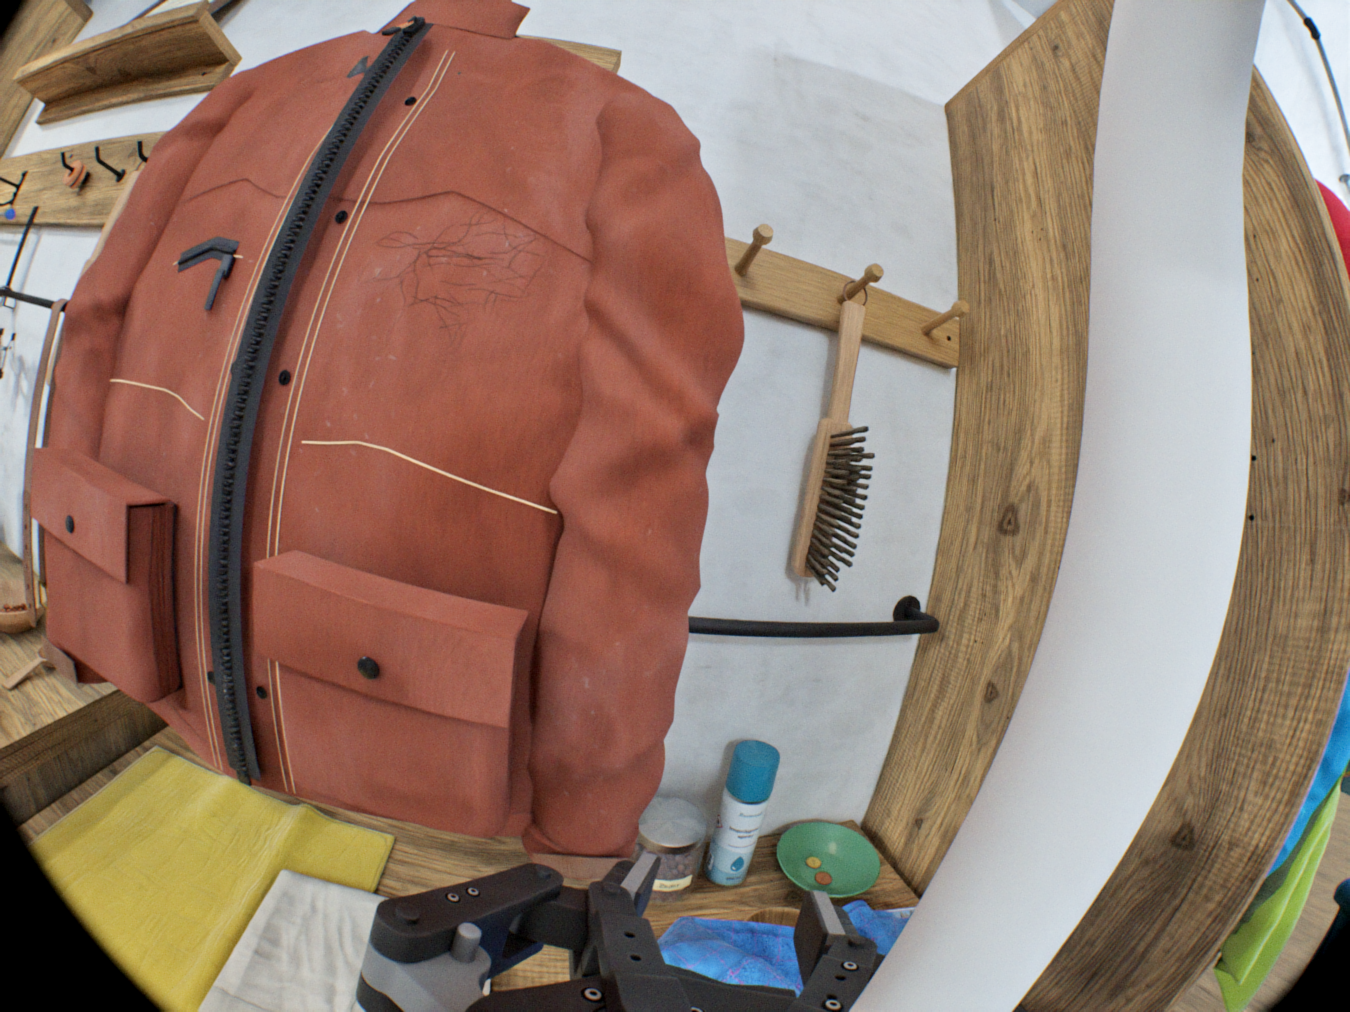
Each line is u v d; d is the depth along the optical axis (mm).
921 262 534
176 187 164
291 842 183
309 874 165
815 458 425
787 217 485
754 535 443
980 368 485
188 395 165
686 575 243
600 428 242
